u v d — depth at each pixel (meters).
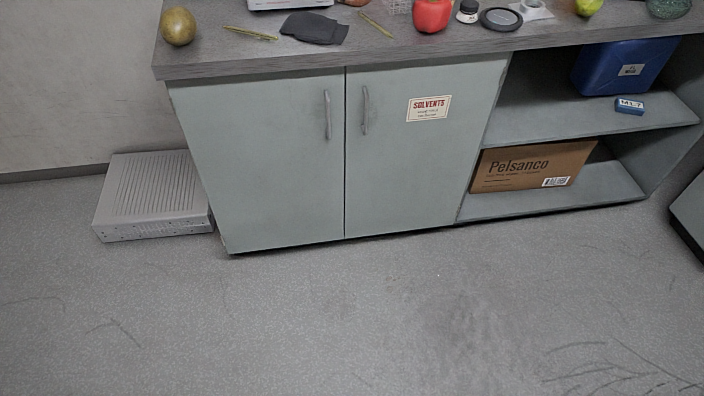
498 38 0.993
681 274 1.601
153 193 1.656
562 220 1.746
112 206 1.614
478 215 1.619
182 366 1.365
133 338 1.419
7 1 1.310
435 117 1.172
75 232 1.675
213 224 1.701
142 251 1.626
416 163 1.300
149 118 1.694
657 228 1.729
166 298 1.508
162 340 1.416
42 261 1.594
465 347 1.416
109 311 1.477
